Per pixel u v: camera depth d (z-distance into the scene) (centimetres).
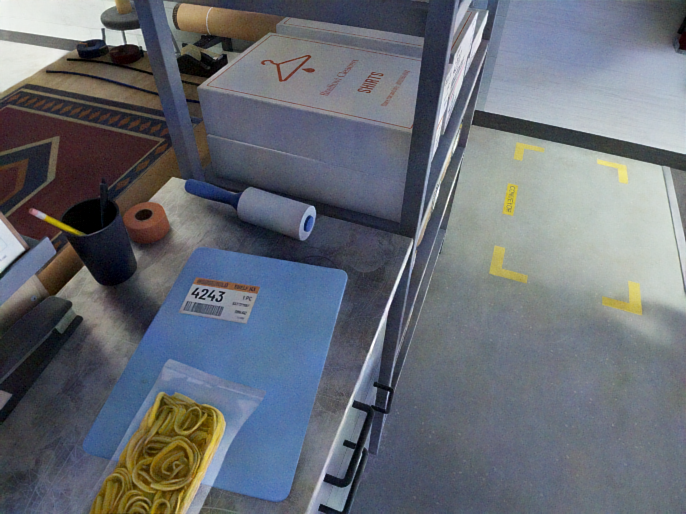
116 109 116.4
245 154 78.9
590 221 209.7
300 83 74.5
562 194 222.7
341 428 49.8
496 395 151.2
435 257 174.0
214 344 55.9
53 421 49.2
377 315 59.5
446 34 49.6
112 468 46.0
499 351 162.7
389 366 100.2
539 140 254.8
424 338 166.2
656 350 163.0
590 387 153.2
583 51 217.9
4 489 44.2
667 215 213.5
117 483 42.6
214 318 58.4
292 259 66.0
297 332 57.2
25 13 321.8
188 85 126.3
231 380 52.7
